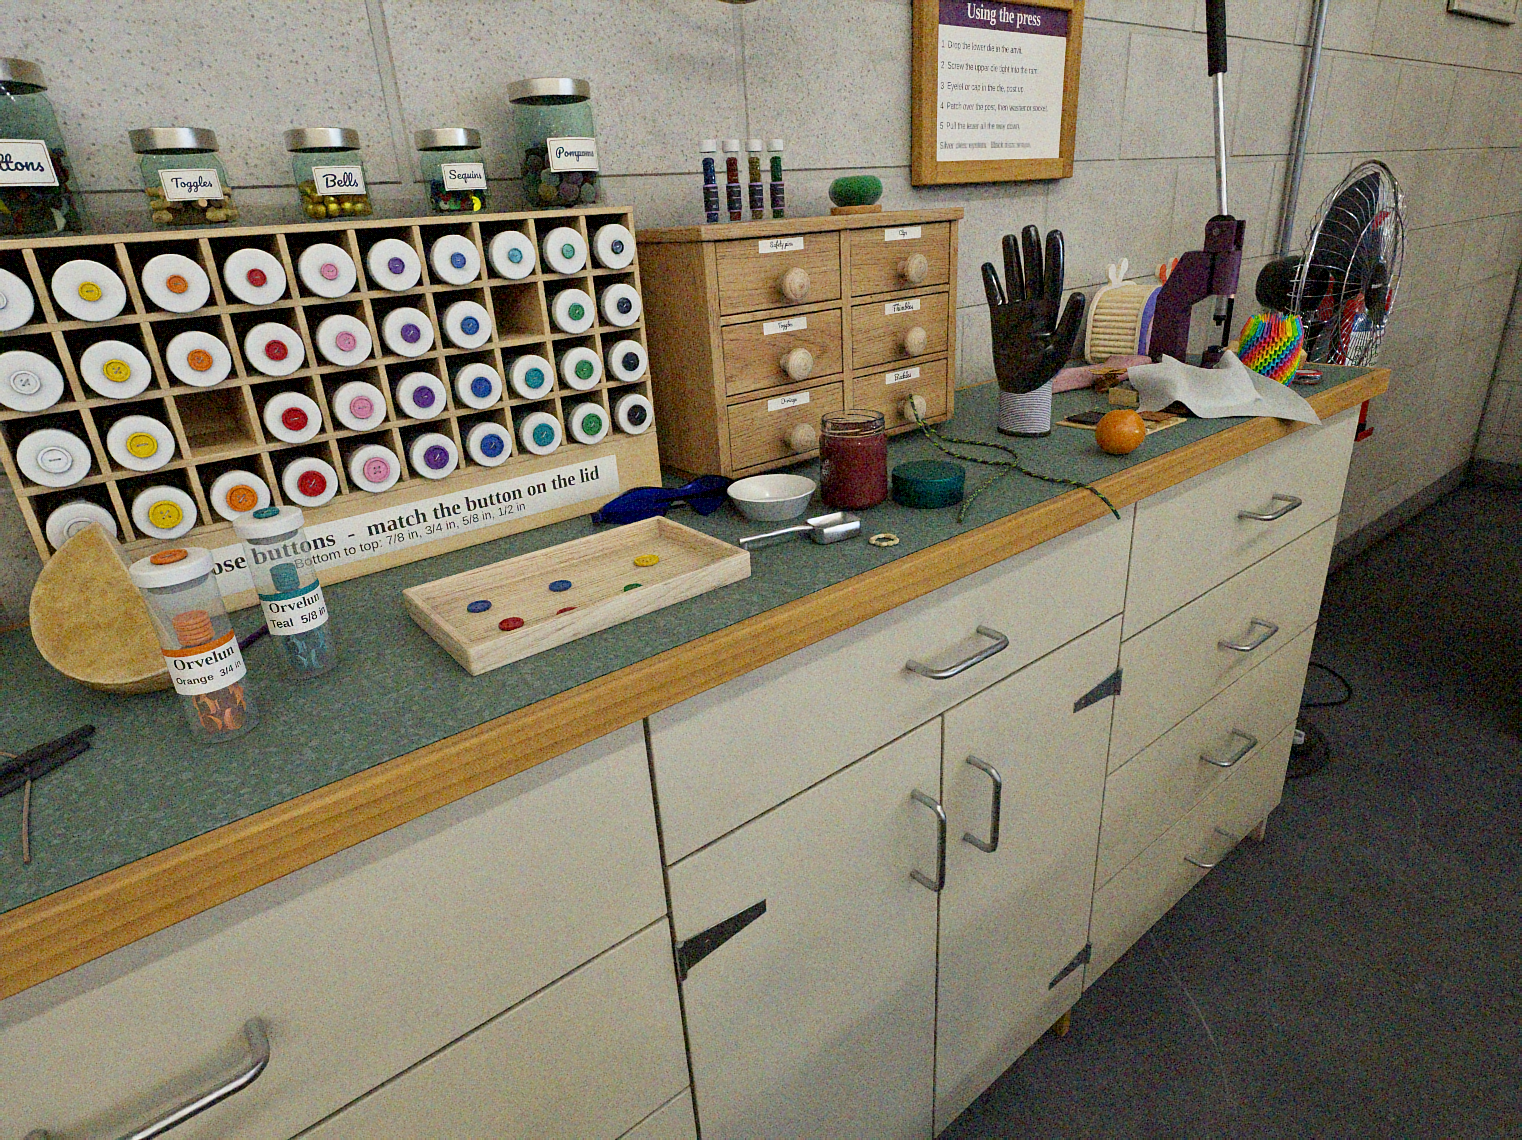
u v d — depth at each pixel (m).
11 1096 0.427
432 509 0.793
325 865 0.496
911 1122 1.031
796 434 0.943
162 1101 0.473
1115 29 1.403
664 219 0.993
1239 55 1.643
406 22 0.782
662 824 0.652
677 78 0.957
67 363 0.607
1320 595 1.447
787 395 0.955
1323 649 2.325
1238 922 1.486
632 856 0.641
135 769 0.504
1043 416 1.061
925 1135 1.063
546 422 0.828
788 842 0.749
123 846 0.439
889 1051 0.954
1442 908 1.486
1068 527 0.859
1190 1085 1.222
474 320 0.759
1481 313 3.029
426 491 0.786
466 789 0.517
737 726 0.673
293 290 0.680
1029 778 0.988
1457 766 1.836
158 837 0.444
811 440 0.955
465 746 0.509
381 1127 0.566
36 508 0.647
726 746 0.671
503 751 0.526
